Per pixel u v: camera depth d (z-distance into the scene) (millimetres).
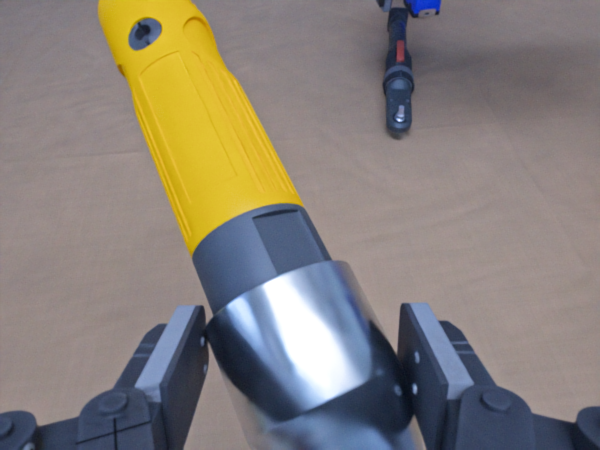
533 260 401
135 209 455
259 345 107
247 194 126
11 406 334
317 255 127
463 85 571
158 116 143
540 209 438
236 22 694
